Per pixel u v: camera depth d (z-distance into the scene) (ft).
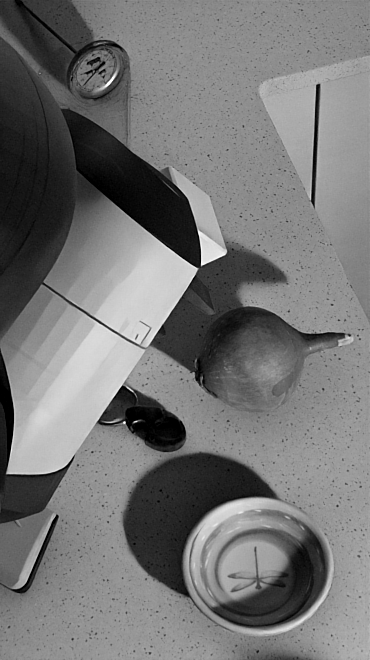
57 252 1.946
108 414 3.939
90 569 3.670
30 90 1.778
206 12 4.858
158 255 2.518
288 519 3.682
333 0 4.881
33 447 2.491
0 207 1.680
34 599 3.625
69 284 2.481
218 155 4.482
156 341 4.077
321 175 5.134
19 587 3.594
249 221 4.325
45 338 2.478
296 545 3.661
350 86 4.892
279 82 4.686
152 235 2.508
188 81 4.671
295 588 3.596
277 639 3.550
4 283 1.802
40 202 1.785
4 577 3.585
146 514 3.758
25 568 3.585
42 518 3.655
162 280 2.536
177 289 2.578
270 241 4.279
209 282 4.195
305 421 3.914
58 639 3.561
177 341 4.076
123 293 2.503
